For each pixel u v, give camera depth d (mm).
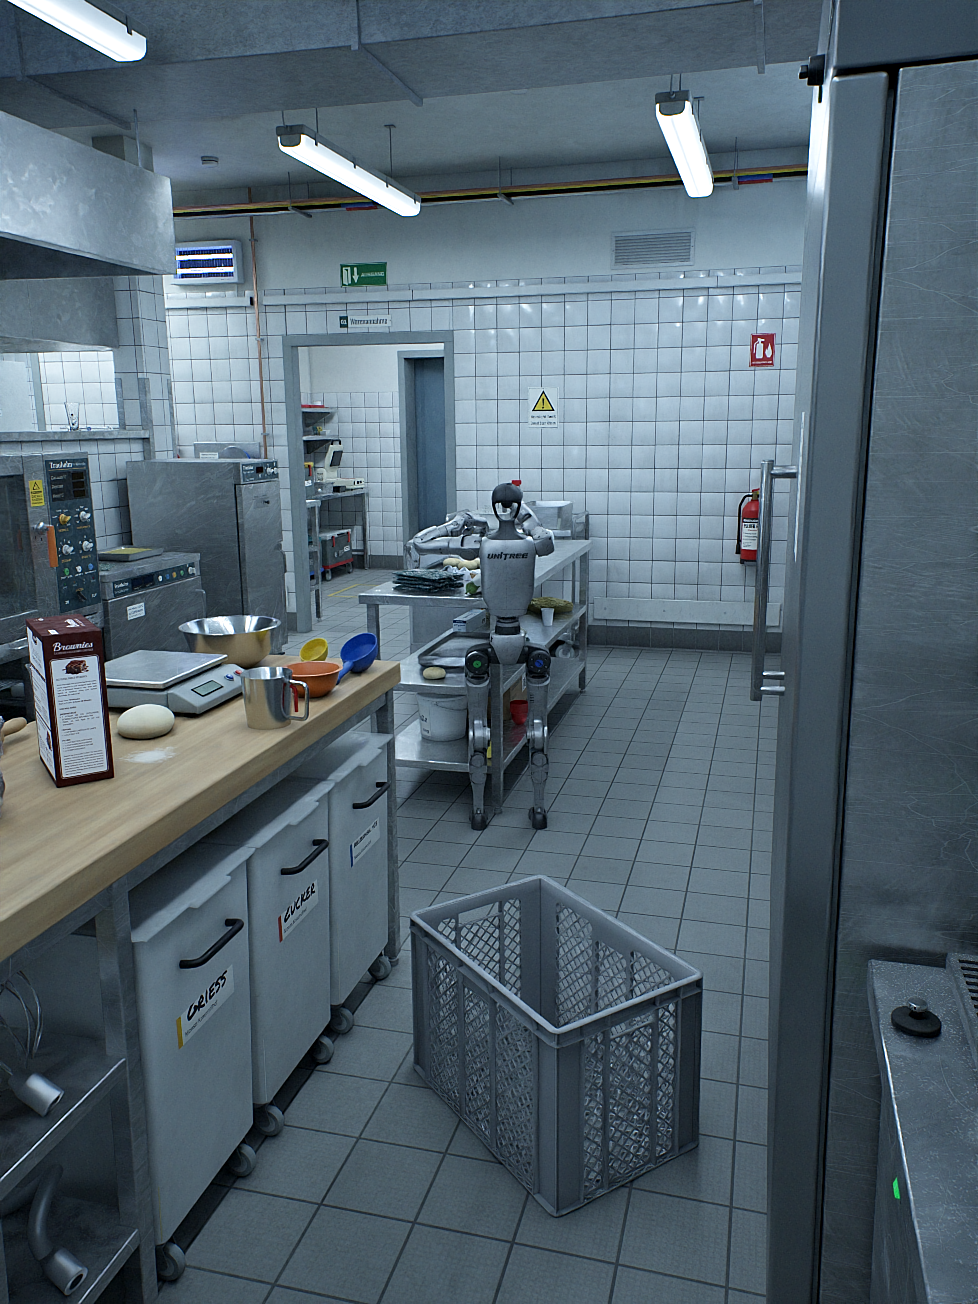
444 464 10956
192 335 7509
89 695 1902
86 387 7815
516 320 6889
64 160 3586
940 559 1186
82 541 4413
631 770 4673
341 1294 1911
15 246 4405
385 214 6971
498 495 3744
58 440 5529
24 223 3411
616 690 6046
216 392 7552
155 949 1793
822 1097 1370
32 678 2019
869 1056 1329
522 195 6536
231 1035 2083
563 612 5647
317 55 3483
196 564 5377
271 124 5668
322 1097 2450
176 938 1856
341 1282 1937
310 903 2408
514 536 3782
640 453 6858
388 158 6399
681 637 7040
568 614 5588
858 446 1185
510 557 3777
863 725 1246
